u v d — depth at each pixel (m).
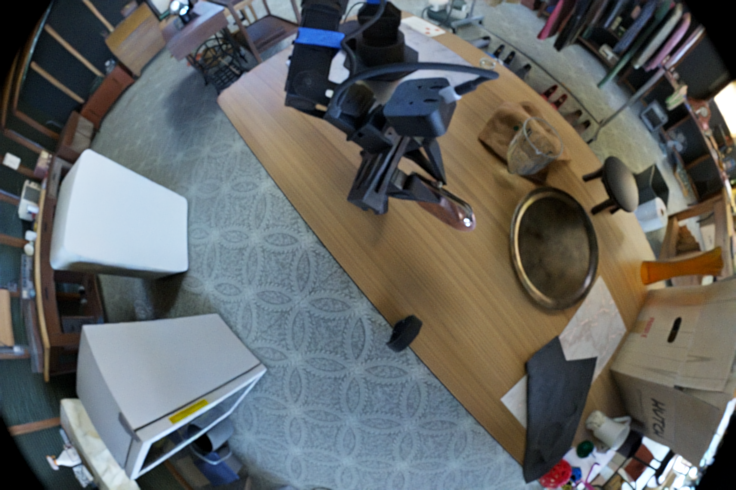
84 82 1.177
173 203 1.186
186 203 1.320
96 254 0.585
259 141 0.510
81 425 0.302
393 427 1.040
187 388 0.608
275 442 1.057
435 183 0.275
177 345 0.739
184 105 1.543
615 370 0.328
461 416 1.021
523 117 0.417
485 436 0.982
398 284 0.434
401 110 0.152
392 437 1.029
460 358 0.403
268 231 1.255
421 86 0.152
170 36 0.743
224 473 0.874
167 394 0.511
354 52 0.513
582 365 0.365
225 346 1.009
